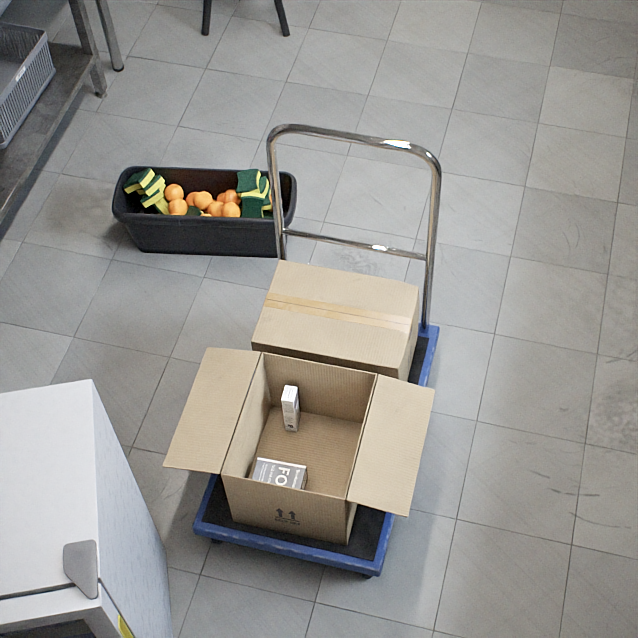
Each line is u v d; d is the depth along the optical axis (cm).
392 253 257.1
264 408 259.1
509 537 264.1
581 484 272.7
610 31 379.3
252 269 315.5
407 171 339.0
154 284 312.4
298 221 326.7
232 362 245.8
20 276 314.5
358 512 250.1
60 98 331.2
